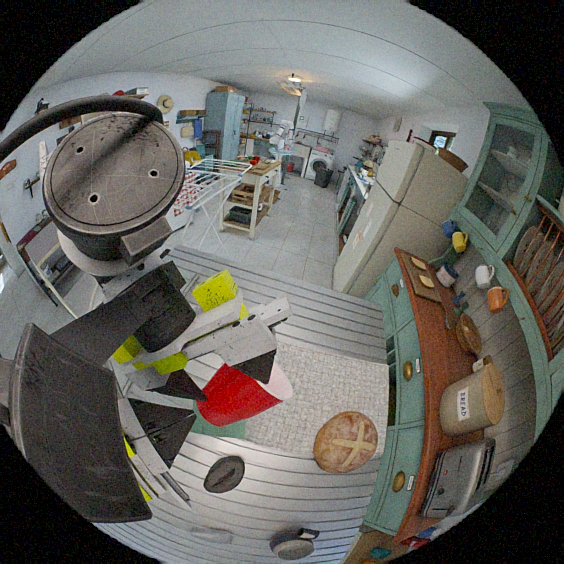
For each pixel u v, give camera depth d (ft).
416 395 1.608
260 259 6.839
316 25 1.206
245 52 3.219
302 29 1.497
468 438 0.799
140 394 1.131
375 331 2.004
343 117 11.919
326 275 6.837
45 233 2.185
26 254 2.000
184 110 6.703
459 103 1.732
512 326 1.121
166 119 6.469
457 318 2.260
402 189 2.865
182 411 0.509
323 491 0.779
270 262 6.814
